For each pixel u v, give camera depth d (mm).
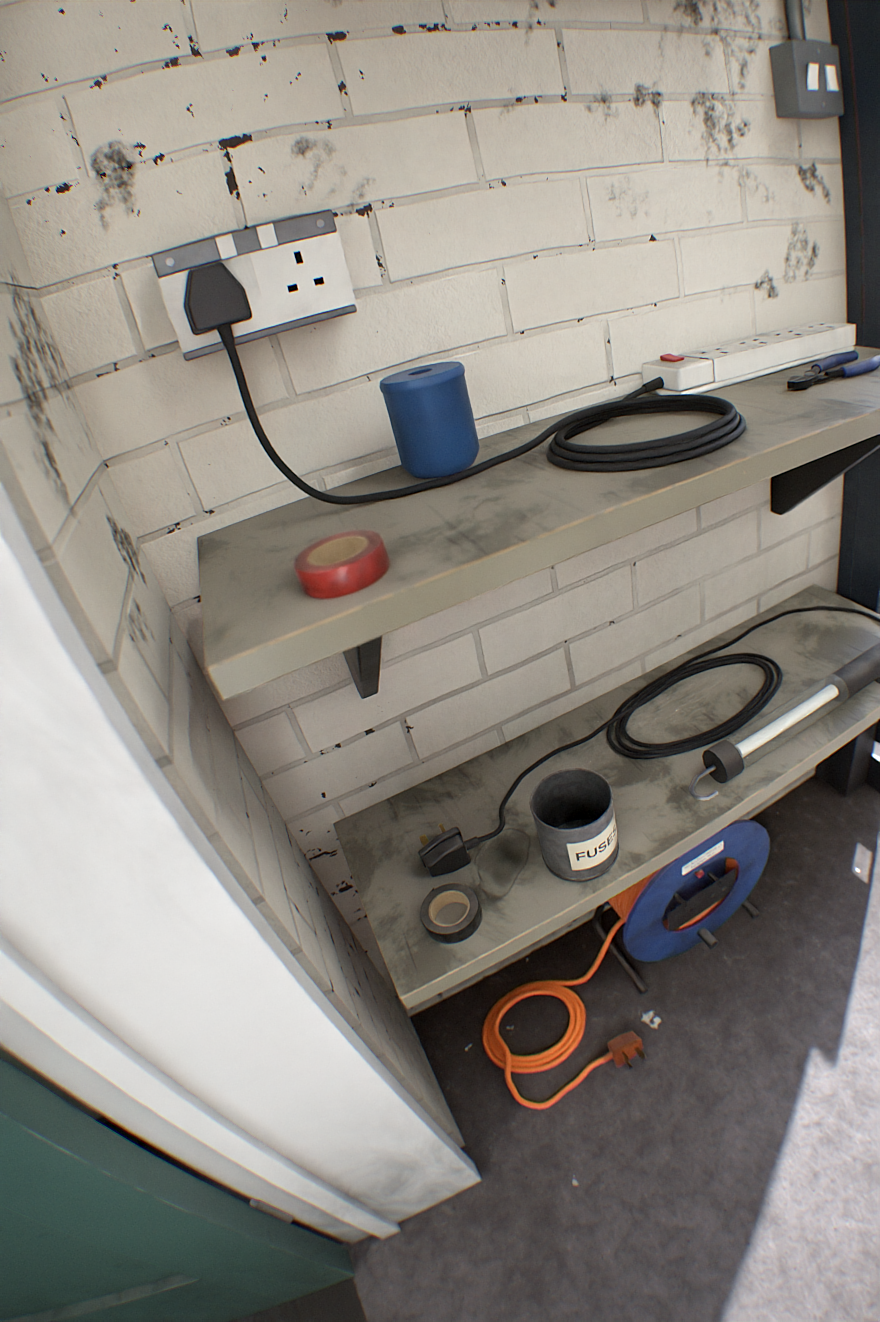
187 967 371
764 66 609
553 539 417
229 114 430
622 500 437
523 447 524
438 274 561
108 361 466
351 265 524
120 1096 389
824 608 928
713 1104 771
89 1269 429
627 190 605
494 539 420
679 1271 592
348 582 386
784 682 811
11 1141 306
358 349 557
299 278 470
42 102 365
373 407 585
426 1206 704
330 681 675
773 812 1204
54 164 388
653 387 650
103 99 384
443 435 527
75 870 311
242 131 440
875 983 862
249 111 436
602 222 609
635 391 644
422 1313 588
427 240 544
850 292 787
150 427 502
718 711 792
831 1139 688
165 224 445
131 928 341
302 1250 552
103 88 381
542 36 504
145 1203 389
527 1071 863
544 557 419
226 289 430
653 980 962
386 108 480
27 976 306
